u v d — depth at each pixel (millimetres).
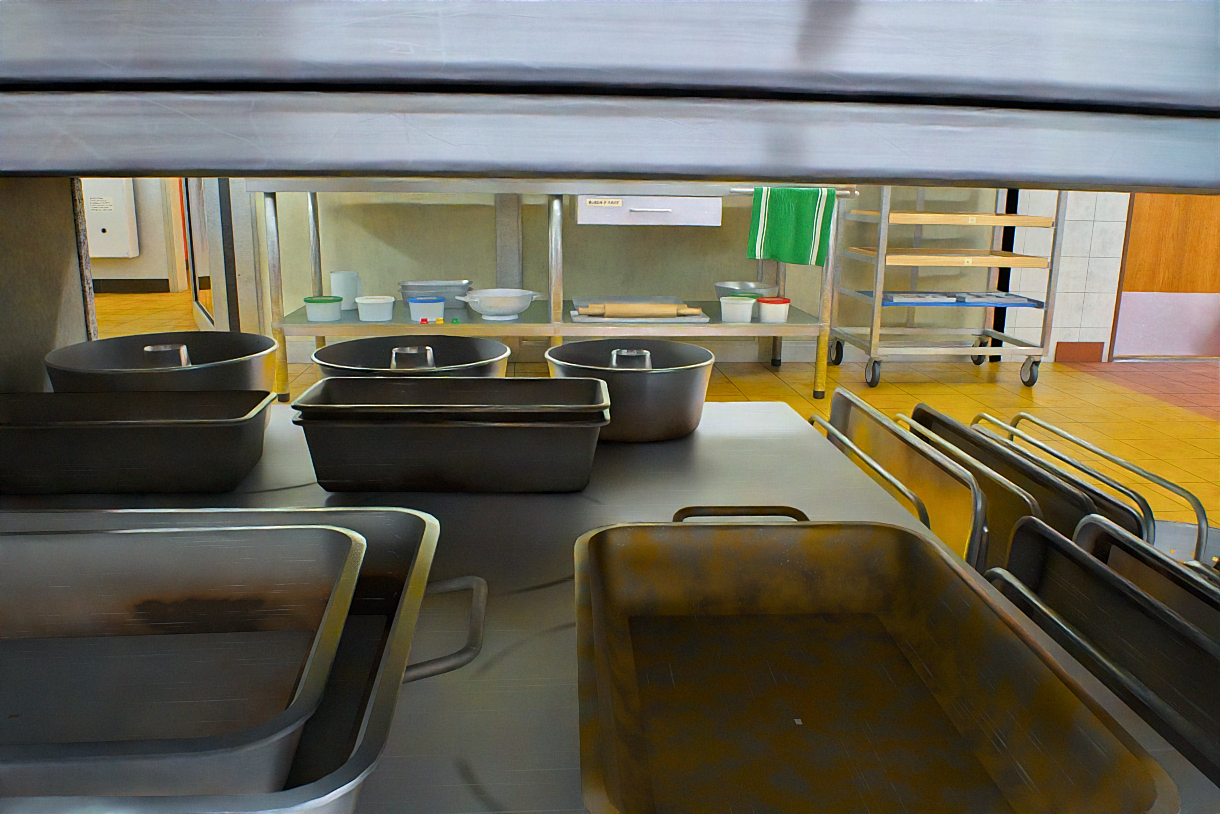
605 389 797
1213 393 3320
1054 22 165
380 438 741
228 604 531
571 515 729
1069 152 175
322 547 535
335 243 3536
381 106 163
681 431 944
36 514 546
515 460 755
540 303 3473
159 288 5801
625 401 909
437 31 157
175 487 751
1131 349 3950
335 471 752
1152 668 545
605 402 750
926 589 530
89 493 752
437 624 546
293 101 162
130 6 152
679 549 571
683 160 170
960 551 797
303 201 3487
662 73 162
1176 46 168
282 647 506
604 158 168
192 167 164
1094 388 3371
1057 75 167
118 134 160
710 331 3037
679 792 396
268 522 556
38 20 151
